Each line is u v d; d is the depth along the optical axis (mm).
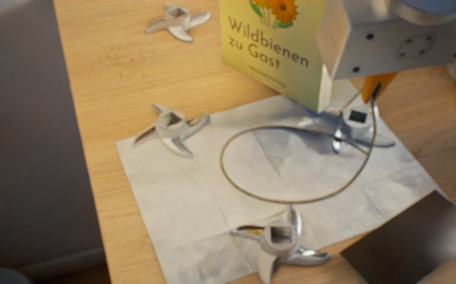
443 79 703
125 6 820
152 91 692
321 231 549
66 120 1044
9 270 1157
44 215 1210
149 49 750
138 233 550
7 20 868
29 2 859
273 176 597
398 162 608
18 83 955
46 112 1017
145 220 560
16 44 902
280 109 667
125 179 597
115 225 557
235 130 644
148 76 712
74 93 691
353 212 564
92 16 803
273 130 643
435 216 550
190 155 611
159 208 570
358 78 706
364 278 505
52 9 879
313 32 586
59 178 1145
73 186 1174
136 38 767
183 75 712
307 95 647
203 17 787
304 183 590
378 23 437
